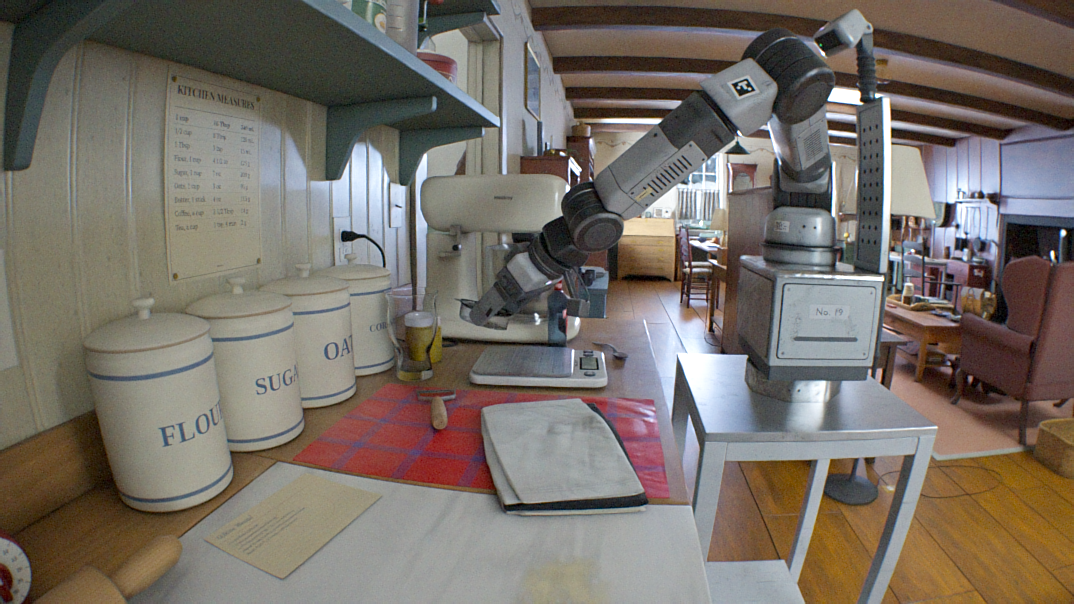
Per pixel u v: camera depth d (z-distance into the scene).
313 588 0.333
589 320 1.304
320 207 0.934
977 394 2.840
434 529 0.428
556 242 0.701
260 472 0.502
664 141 0.603
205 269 0.627
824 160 0.731
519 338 1.058
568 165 2.975
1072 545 1.155
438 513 0.455
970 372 2.569
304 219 0.882
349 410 0.698
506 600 0.338
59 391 0.388
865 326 0.753
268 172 0.762
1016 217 4.697
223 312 0.514
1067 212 3.722
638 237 8.550
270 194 0.773
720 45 3.813
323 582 0.342
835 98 5.129
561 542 0.412
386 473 0.525
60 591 0.203
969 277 5.449
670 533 0.418
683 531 0.419
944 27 2.503
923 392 3.005
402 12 0.732
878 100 0.698
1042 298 1.928
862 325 0.753
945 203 6.267
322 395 0.697
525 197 1.056
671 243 8.485
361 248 1.116
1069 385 1.937
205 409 0.433
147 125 0.497
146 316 0.420
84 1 0.267
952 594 1.168
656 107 6.659
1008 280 2.184
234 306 0.526
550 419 0.637
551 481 0.486
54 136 0.366
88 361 0.367
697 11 3.068
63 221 0.392
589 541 0.413
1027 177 4.402
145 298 0.419
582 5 3.181
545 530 0.431
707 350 4.358
